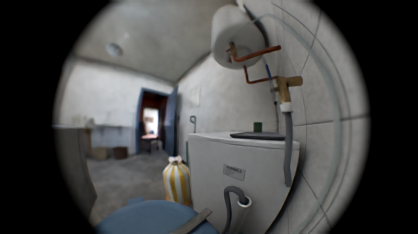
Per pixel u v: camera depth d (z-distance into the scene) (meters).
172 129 1.675
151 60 1.269
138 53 0.926
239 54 0.366
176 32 0.752
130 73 1.294
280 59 0.206
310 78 0.075
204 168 0.338
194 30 0.768
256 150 0.196
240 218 0.128
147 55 1.080
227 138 0.273
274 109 0.601
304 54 0.061
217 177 0.283
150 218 0.082
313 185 0.051
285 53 0.141
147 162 1.289
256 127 0.550
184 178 0.597
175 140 2.089
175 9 0.346
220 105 1.061
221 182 0.267
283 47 0.133
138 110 1.632
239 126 0.858
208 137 0.332
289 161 0.102
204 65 1.397
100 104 0.771
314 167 0.067
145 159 1.399
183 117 1.792
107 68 0.716
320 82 0.050
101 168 0.471
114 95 1.054
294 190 0.112
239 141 0.236
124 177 0.612
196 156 0.383
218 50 0.388
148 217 0.082
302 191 0.076
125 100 1.320
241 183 0.211
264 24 0.157
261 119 0.691
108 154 0.825
